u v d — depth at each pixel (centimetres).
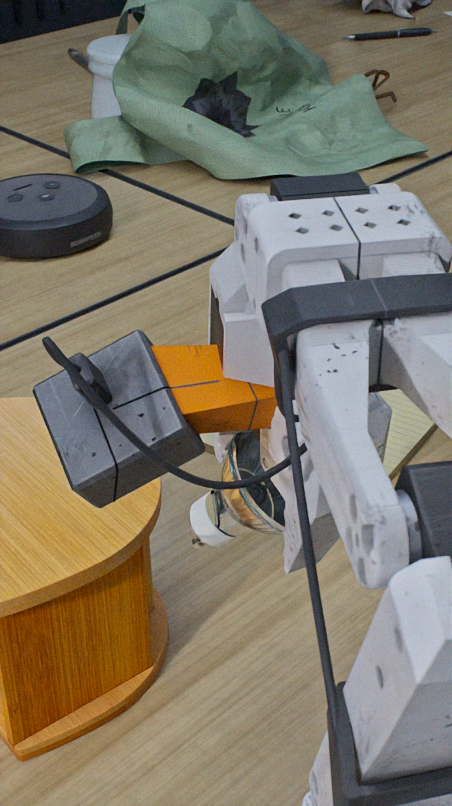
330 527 41.1
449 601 21.5
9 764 50.3
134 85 111.8
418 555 23.7
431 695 21.8
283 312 29.3
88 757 50.6
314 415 27.3
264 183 108.8
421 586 21.8
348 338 28.8
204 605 58.9
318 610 27.5
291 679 54.5
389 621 22.5
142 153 111.8
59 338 83.1
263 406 37.3
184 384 35.8
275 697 53.6
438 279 30.2
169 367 35.9
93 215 94.9
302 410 28.6
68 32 156.4
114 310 86.8
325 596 59.5
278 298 29.8
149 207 103.9
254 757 50.6
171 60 112.3
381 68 141.1
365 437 25.6
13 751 50.5
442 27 157.8
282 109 126.5
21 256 93.7
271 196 34.5
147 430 34.7
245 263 34.4
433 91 133.1
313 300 29.4
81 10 198.1
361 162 112.3
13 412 56.8
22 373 78.9
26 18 192.9
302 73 129.8
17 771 50.0
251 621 57.9
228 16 116.4
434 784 26.4
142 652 53.1
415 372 29.5
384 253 31.0
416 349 29.2
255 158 107.1
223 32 115.8
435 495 23.8
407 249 31.1
